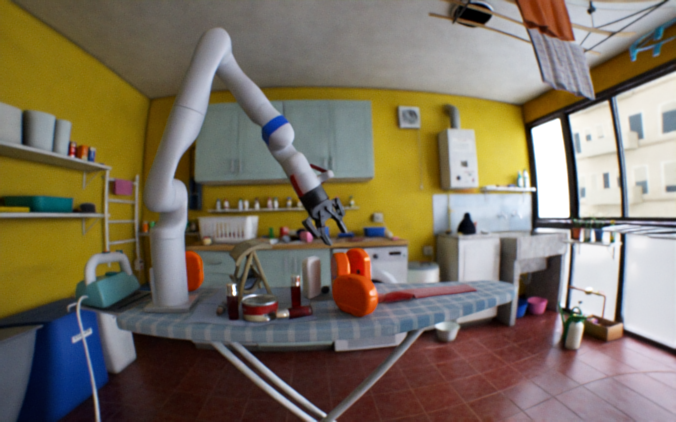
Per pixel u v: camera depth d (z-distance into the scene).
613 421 0.881
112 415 0.981
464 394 1.350
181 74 2.128
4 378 0.804
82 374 1.053
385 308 0.646
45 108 1.151
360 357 1.962
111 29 1.244
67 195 1.367
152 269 0.600
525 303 2.459
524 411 1.029
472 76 2.363
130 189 2.130
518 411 1.046
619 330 1.443
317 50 2.012
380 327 0.544
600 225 1.792
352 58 2.149
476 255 2.322
